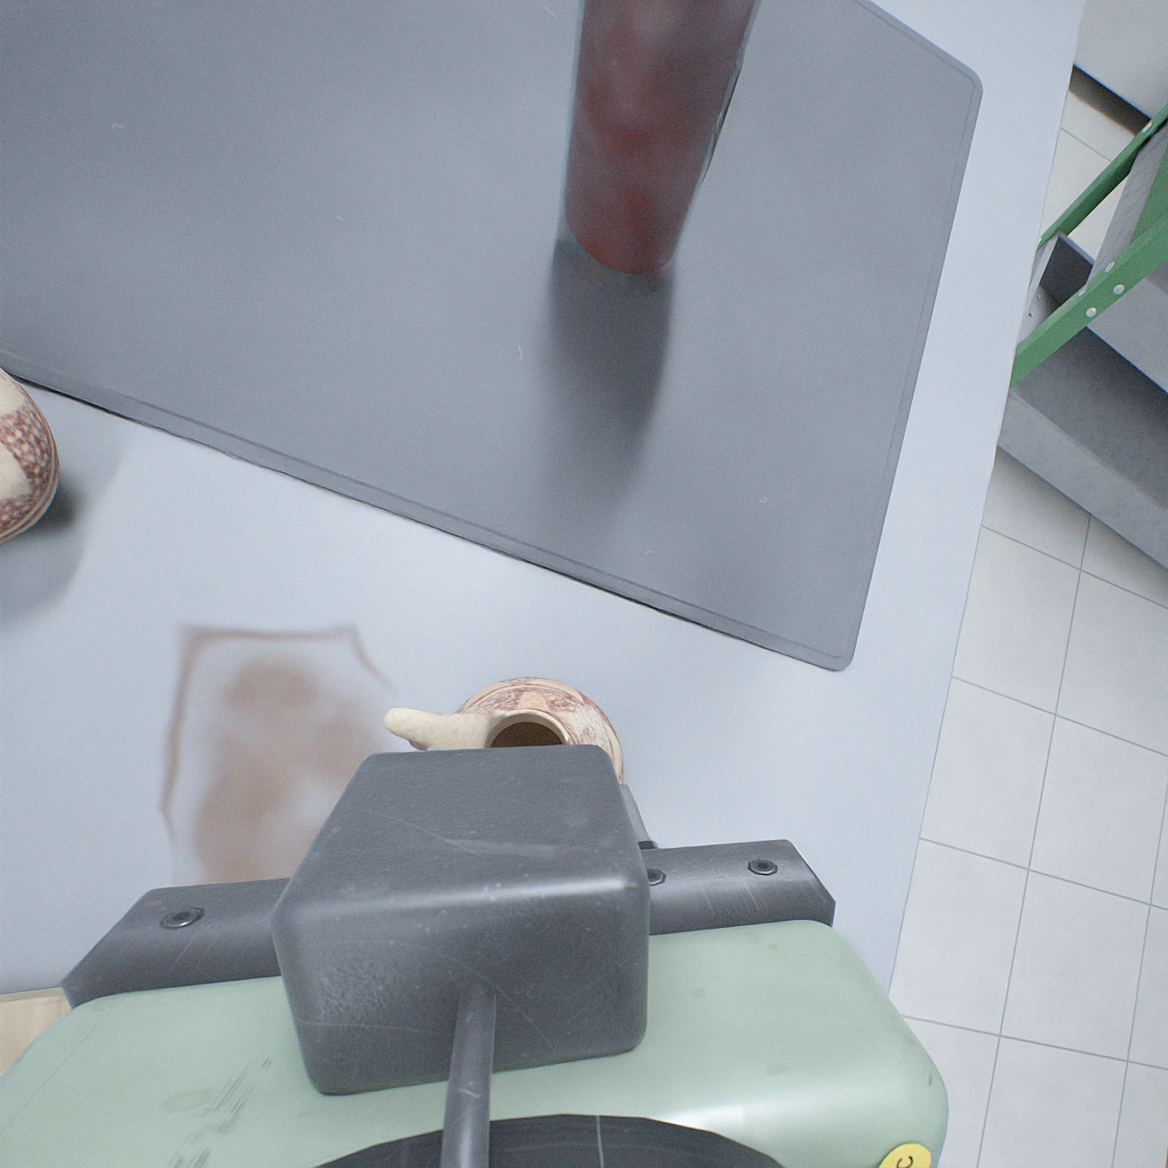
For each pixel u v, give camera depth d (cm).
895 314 30.3
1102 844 126.3
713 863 10.1
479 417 24.6
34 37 21.3
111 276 21.5
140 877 20.8
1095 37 127.0
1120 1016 124.9
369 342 23.6
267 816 21.9
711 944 8.2
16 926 19.8
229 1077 6.1
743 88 28.8
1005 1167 115.4
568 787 7.4
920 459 30.4
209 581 21.9
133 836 20.8
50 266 21.0
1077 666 127.4
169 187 22.1
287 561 22.6
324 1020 5.5
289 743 22.2
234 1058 6.3
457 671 23.9
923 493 30.4
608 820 6.7
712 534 27.0
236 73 23.0
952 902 115.8
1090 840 125.6
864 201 30.2
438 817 6.6
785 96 29.4
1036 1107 118.1
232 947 7.9
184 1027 6.6
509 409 24.9
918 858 114.4
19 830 20.0
